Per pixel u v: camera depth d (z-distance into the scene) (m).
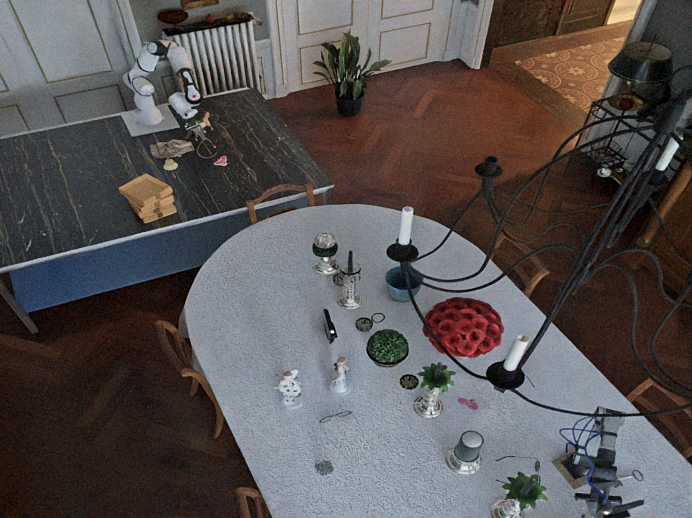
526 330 3.204
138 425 3.592
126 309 4.170
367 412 2.885
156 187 3.716
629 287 4.311
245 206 3.817
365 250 3.592
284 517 2.554
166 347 2.965
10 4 4.423
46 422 3.604
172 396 3.722
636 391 2.908
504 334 3.189
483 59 6.196
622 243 4.602
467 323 2.922
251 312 3.282
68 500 3.296
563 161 5.262
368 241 3.642
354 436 2.803
